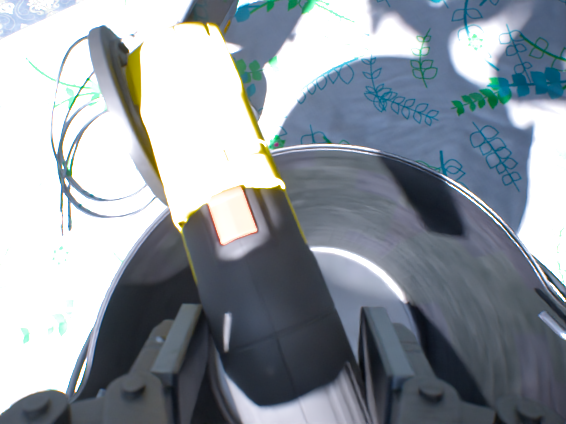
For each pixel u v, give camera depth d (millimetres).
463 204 329
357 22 611
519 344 341
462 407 99
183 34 156
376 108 579
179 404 106
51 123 569
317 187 384
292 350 115
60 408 90
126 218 557
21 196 568
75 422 93
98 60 142
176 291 402
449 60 592
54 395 94
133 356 353
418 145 565
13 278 544
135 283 338
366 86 587
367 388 127
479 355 395
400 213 392
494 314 366
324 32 609
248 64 601
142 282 346
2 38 624
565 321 292
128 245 548
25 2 592
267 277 120
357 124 575
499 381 364
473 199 318
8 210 565
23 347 524
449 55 594
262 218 126
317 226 473
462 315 415
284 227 129
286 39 608
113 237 551
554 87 577
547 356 315
